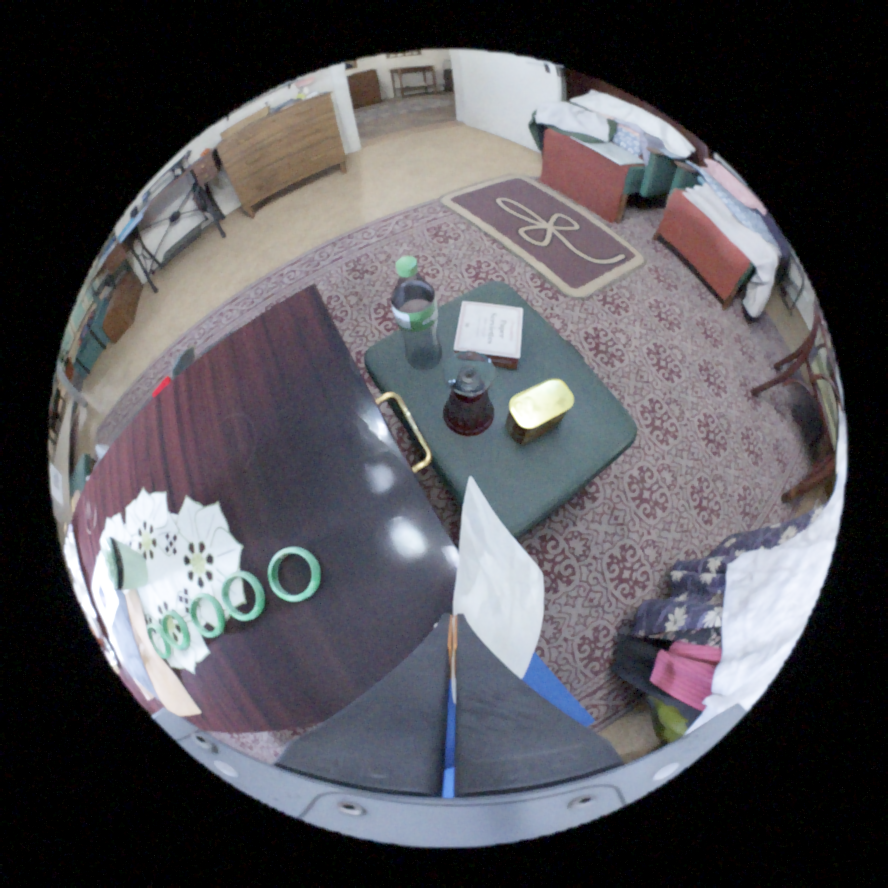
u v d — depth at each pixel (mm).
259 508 415
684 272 1264
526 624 316
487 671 101
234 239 1509
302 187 1627
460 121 1906
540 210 1382
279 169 1317
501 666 104
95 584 364
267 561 394
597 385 640
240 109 583
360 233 1382
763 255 729
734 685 235
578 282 1224
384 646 360
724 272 1015
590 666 830
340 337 486
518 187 1458
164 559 394
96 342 1242
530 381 642
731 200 751
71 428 1261
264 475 429
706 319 1174
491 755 53
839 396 317
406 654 356
